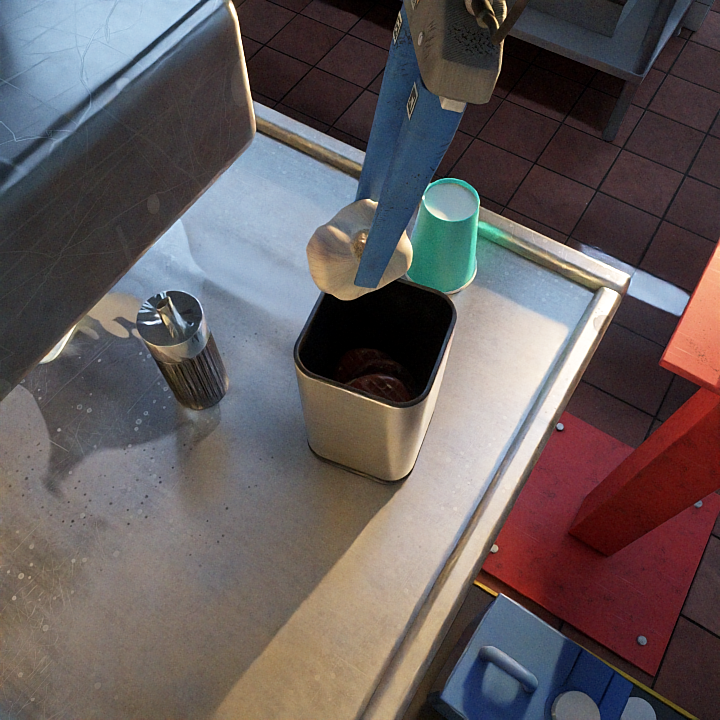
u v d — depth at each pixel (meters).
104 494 0.662
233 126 0.113
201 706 0.575
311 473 0.674
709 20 2.386
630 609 1.424
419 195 0.343
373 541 0.642
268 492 0.664
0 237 0.082
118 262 0.104
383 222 0.359
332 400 0.533
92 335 0.749
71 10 0.095
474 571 0.612
